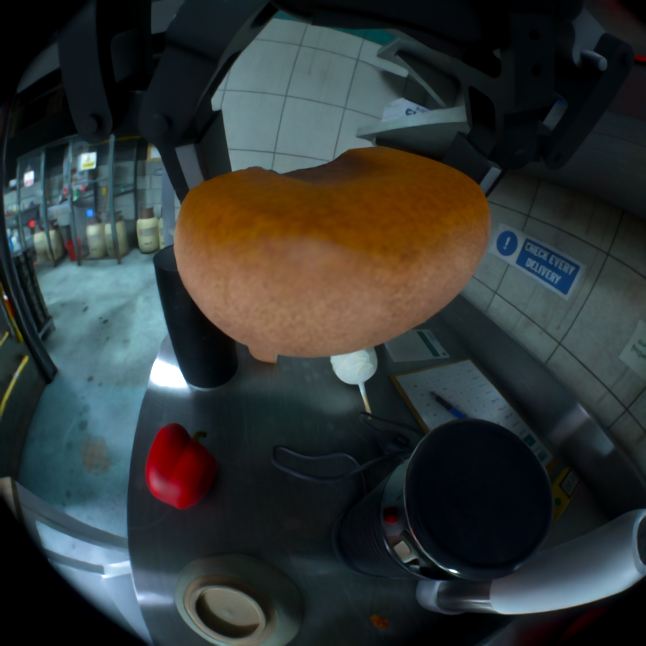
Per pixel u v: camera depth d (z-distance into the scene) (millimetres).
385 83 610
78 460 420
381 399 370
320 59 505
